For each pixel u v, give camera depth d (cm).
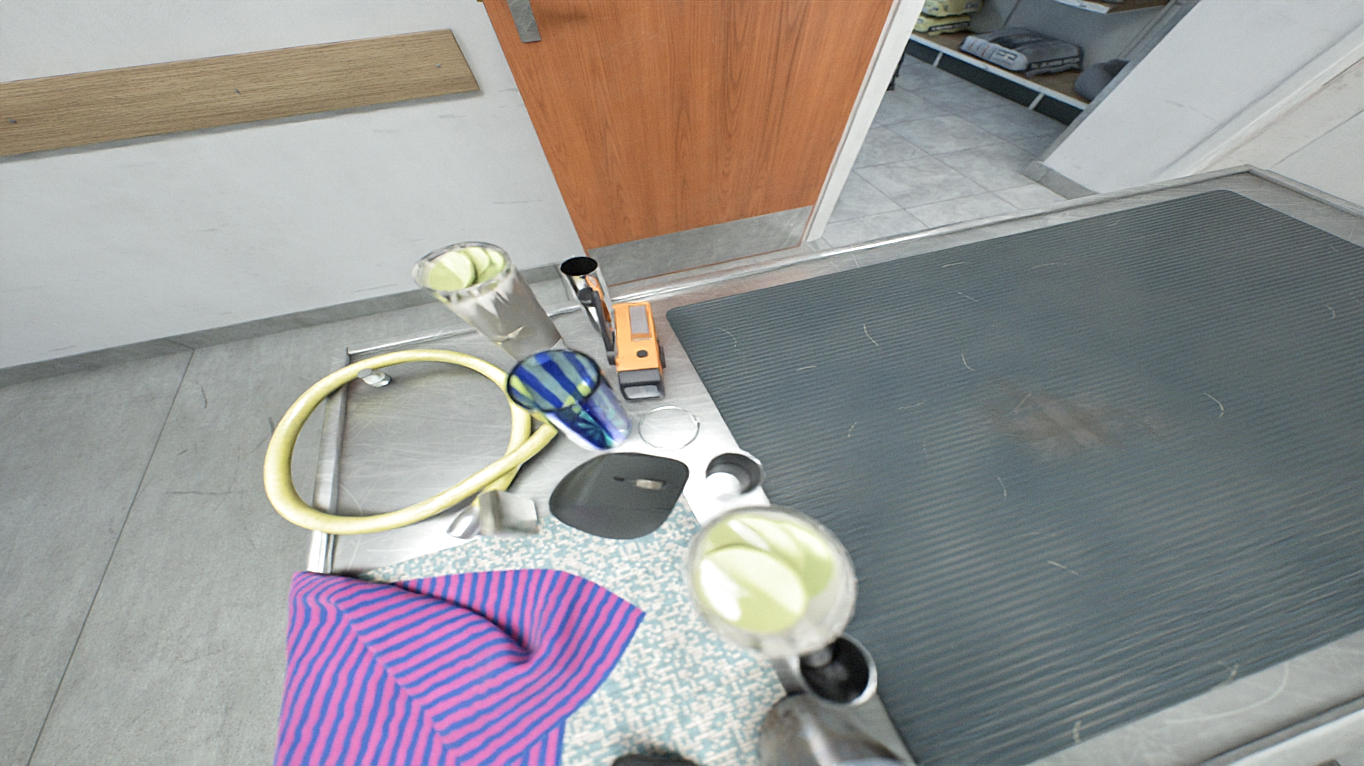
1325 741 21.4
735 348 38.6
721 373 36.9
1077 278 42.3
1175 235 45.7
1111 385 34.6
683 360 38.7
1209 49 132.0
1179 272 42.3
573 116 94.9
